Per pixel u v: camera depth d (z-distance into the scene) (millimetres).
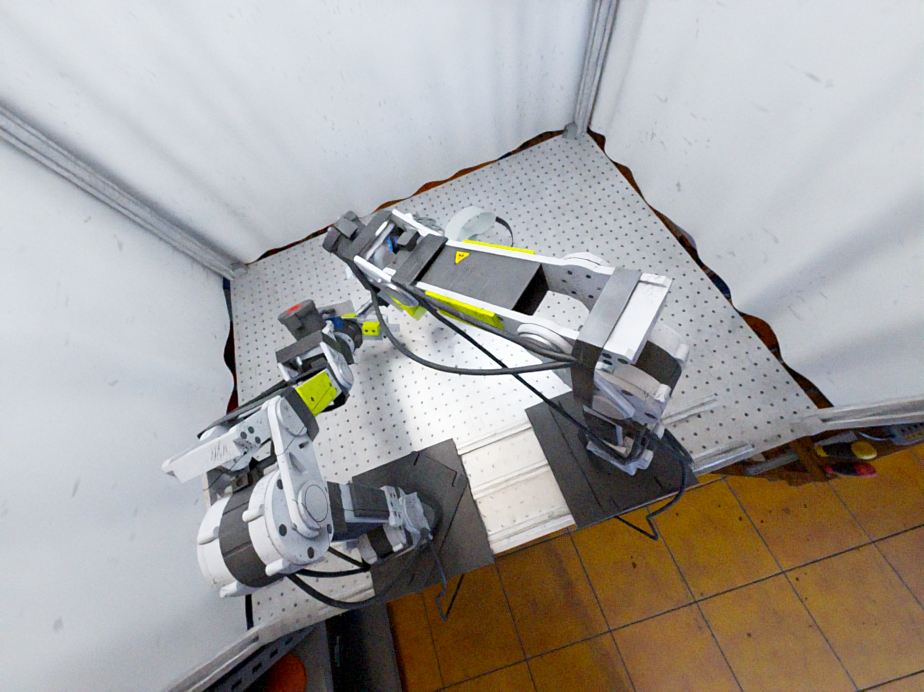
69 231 562
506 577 1254
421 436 665
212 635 534
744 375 603
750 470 883
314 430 320
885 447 852
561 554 1250
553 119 883
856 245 439
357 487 355
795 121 461
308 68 601
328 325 522
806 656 1041
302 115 649
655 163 712
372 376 733
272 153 710
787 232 522
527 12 649
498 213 840
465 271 289
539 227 802
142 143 616
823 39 403
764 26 443
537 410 619
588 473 557
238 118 632
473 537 560
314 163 747
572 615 1178
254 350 816
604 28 676
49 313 493
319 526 257
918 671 992
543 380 663
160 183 679
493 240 812
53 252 522
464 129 811
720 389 601
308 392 350
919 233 391
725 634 1091
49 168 580
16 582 370
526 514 592
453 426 665
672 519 1230
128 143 608
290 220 865
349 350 561
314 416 329
